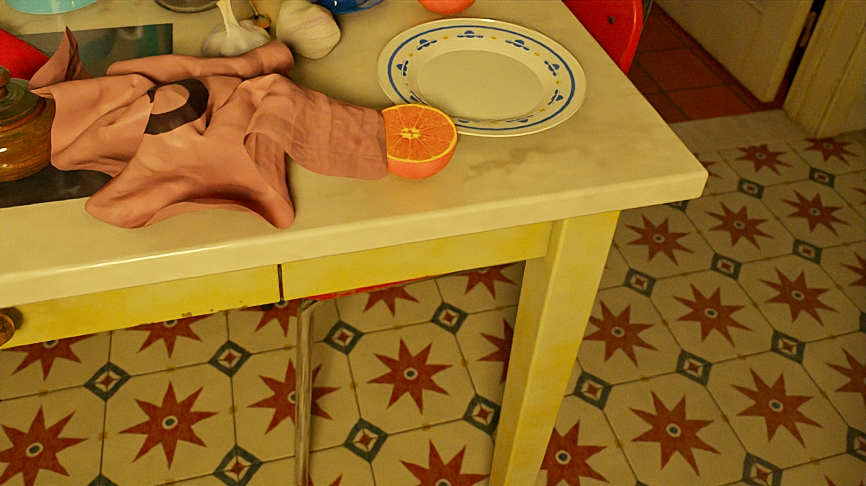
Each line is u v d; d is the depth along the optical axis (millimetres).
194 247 515
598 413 1266
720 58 2192
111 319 610
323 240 539
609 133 647
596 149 628
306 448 1041
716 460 1210
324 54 704
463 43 737
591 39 776
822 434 1258
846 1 1783
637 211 1675
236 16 772
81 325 605
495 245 686
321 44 688
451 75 697
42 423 1196
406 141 572
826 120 1898
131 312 611
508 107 661
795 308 1475
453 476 1164
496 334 1385
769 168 1826
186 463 1157
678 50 2261
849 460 1223
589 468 1187
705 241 1611
